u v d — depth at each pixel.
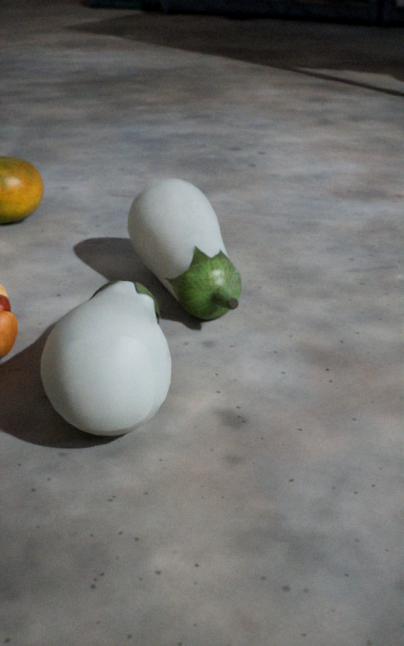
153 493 0.407
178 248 0.591
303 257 0.713
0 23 2.761
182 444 0.447
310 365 0.532
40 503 0.397
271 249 0.730
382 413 0.479
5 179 0.743
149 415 0.428
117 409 0.410
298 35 2.501
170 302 0.620
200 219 0.614
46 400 0.486
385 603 0.339
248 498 0.404
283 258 0.710
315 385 0.508
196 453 0.439
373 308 0.617
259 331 0.577
